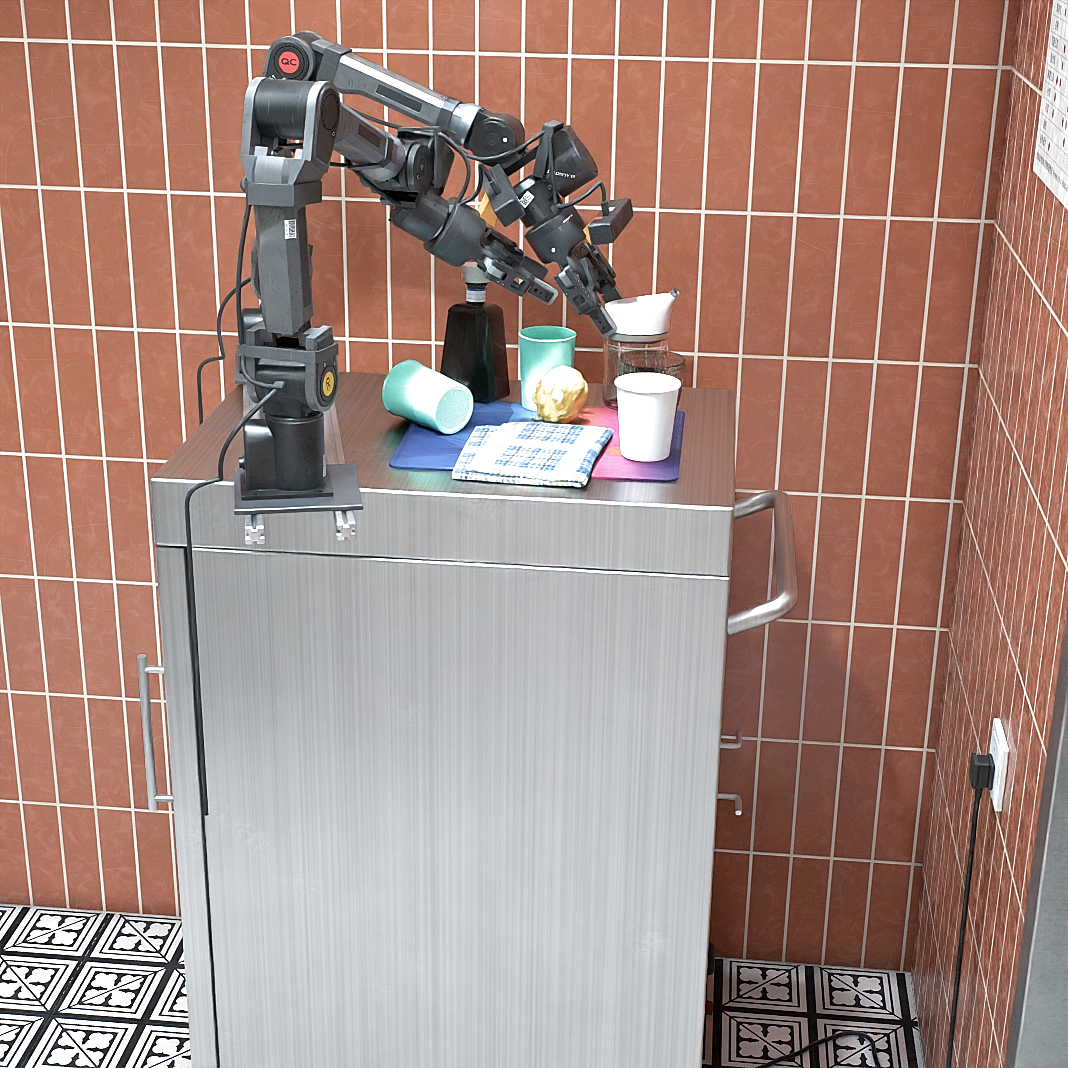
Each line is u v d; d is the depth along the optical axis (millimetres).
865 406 2614
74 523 2824
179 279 2656
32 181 2624
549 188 2229
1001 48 2409
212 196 2603
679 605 2040
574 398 2224
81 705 2947
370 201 2581
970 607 2517
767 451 2656
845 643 2758
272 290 1852
